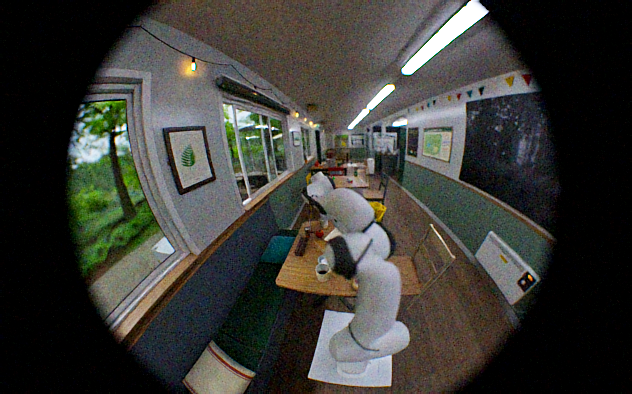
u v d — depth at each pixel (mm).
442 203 1696
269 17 365
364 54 830
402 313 738
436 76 850
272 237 1346
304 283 632
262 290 808
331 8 331
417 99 1819
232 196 956
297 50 787
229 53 605
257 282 876
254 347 397
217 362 210
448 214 1517
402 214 2291
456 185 1344
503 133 418
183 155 509
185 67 353
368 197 2236
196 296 440
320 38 640
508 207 439
